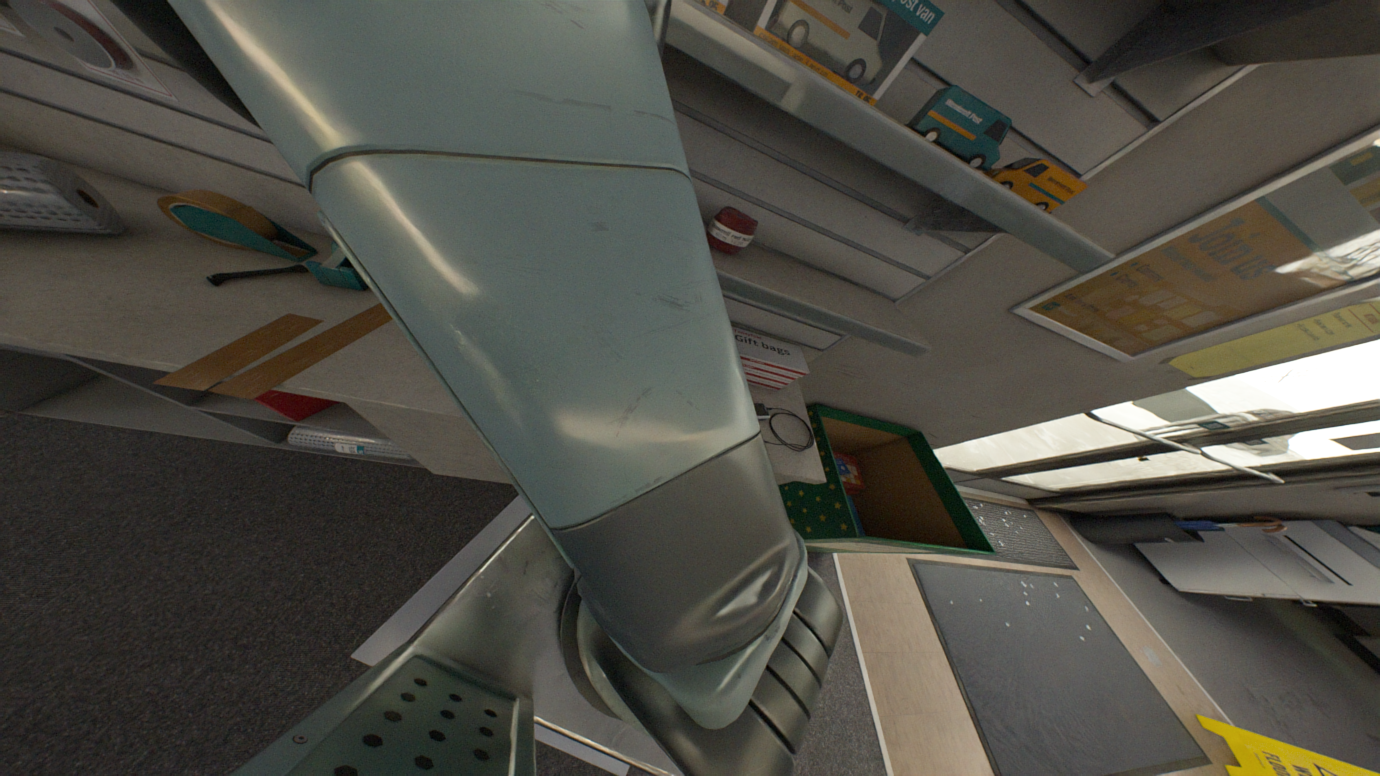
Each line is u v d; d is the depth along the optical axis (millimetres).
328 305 533
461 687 196
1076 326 731
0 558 678
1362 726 1959
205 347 422
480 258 50
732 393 86
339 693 138
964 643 1359
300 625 760
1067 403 1031
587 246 59
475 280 50
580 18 52
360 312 546
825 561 1400
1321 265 561
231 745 628
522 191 52
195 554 778
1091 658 1552
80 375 834
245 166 536
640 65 58
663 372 73
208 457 908
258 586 778
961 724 1135
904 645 1262
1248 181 459
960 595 1530
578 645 217
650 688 125
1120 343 770
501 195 50
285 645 733
